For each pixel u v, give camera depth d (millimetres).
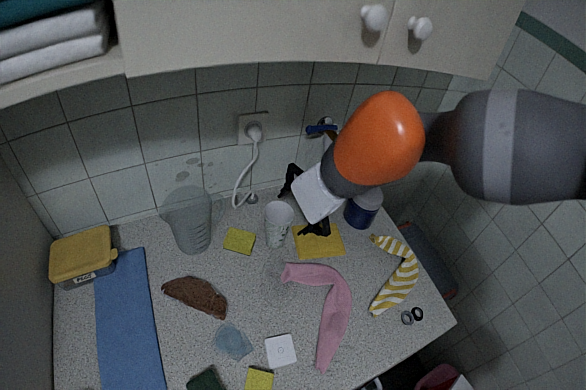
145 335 591
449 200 1181
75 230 703
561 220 717
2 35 183
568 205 684
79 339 563
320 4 280
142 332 593
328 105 767
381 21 289
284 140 804
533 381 884
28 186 539
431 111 952
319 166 544
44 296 565
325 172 492
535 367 874
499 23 375
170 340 604
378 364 636
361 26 318
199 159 732
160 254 725
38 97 424
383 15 284
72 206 644
